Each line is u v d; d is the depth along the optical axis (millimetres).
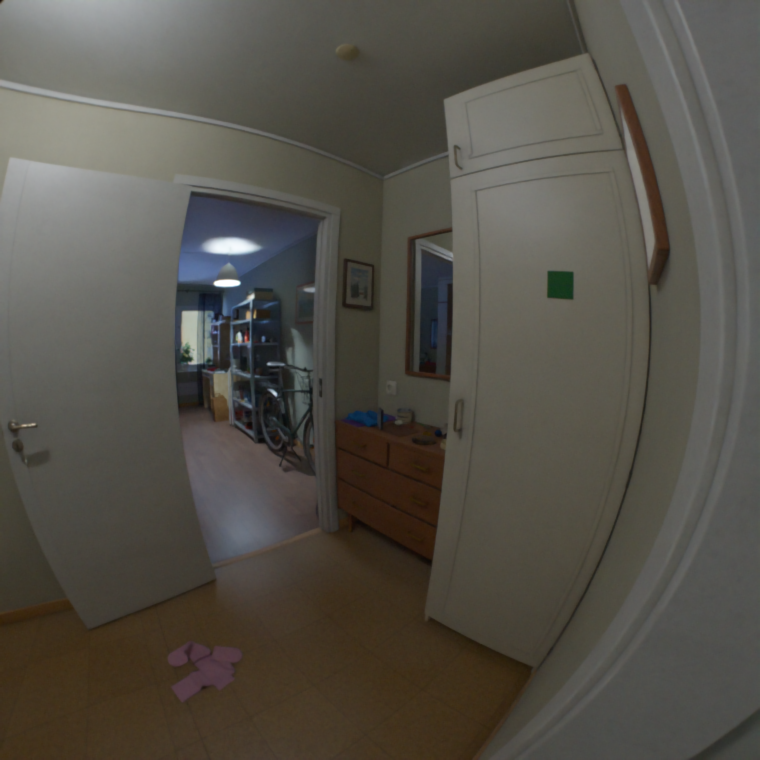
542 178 641
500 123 677
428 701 691
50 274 564
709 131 60
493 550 882
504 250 778
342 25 514
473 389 905
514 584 820
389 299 1927
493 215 781
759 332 63
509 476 838
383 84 869
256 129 1127
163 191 871
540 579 753
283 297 3592
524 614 783
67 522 656
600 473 637
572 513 692
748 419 70
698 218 96
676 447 195
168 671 620
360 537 1879
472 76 757
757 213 52
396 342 1920
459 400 925
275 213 2399
